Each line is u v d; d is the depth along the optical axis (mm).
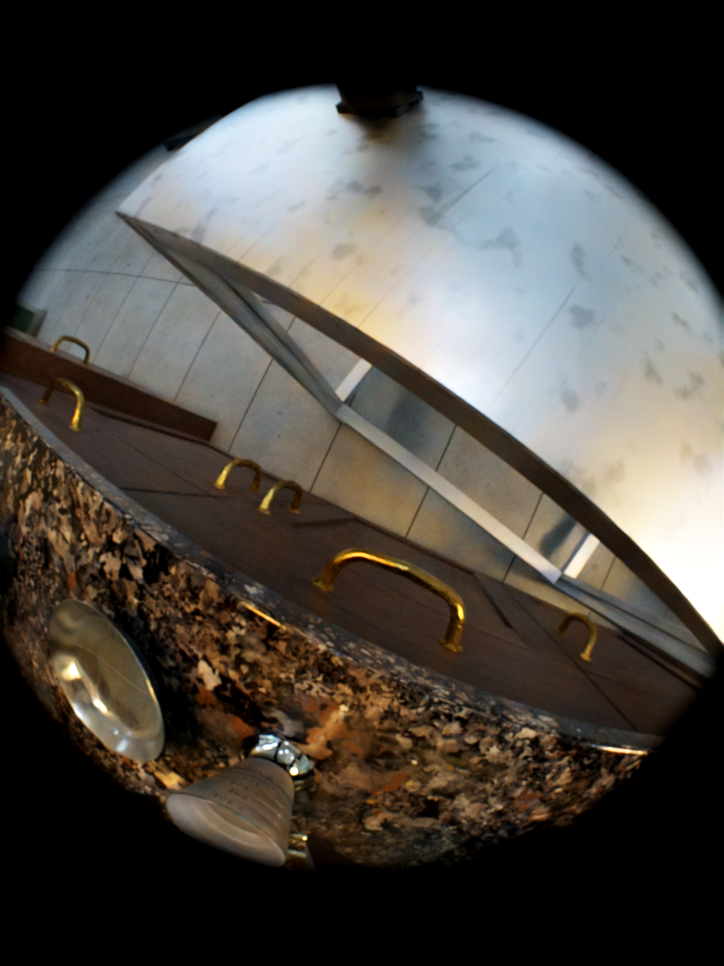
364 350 199
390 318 165
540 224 156
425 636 271
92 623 170
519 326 155
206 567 177
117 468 306
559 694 235
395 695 151
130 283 1314
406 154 172
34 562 195
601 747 131
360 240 171
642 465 142
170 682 169
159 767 168
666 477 139
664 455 140
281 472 1117
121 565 179
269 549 318
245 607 165
